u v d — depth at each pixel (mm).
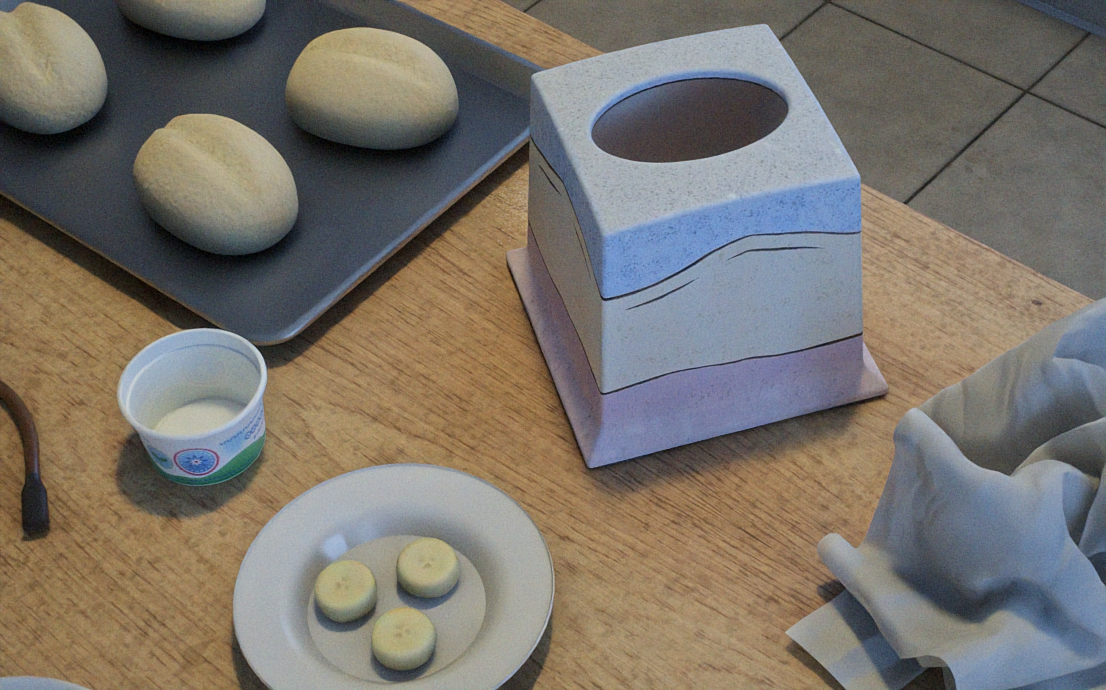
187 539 930
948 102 2316
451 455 958
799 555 903
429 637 859
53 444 978
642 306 896
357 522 915
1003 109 2301
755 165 883
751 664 862
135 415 955
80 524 940
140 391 962
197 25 1187
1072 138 2257
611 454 943
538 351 1005
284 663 855
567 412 967
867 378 964
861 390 963
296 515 913
